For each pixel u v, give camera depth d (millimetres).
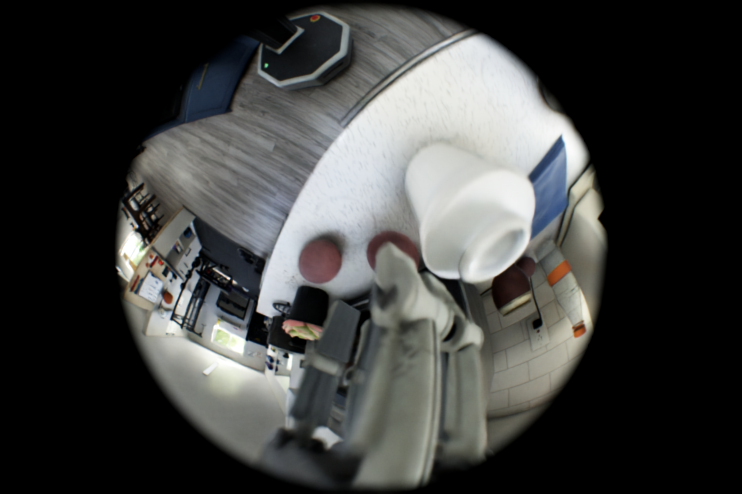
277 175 964
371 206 164
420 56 67
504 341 239
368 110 85
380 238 158
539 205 104
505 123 56
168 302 747
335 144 111
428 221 73
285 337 535
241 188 1006
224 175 859
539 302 185
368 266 252
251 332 2653
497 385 160
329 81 417
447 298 60
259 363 2757
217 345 2089
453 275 101
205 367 885
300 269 179
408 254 153
